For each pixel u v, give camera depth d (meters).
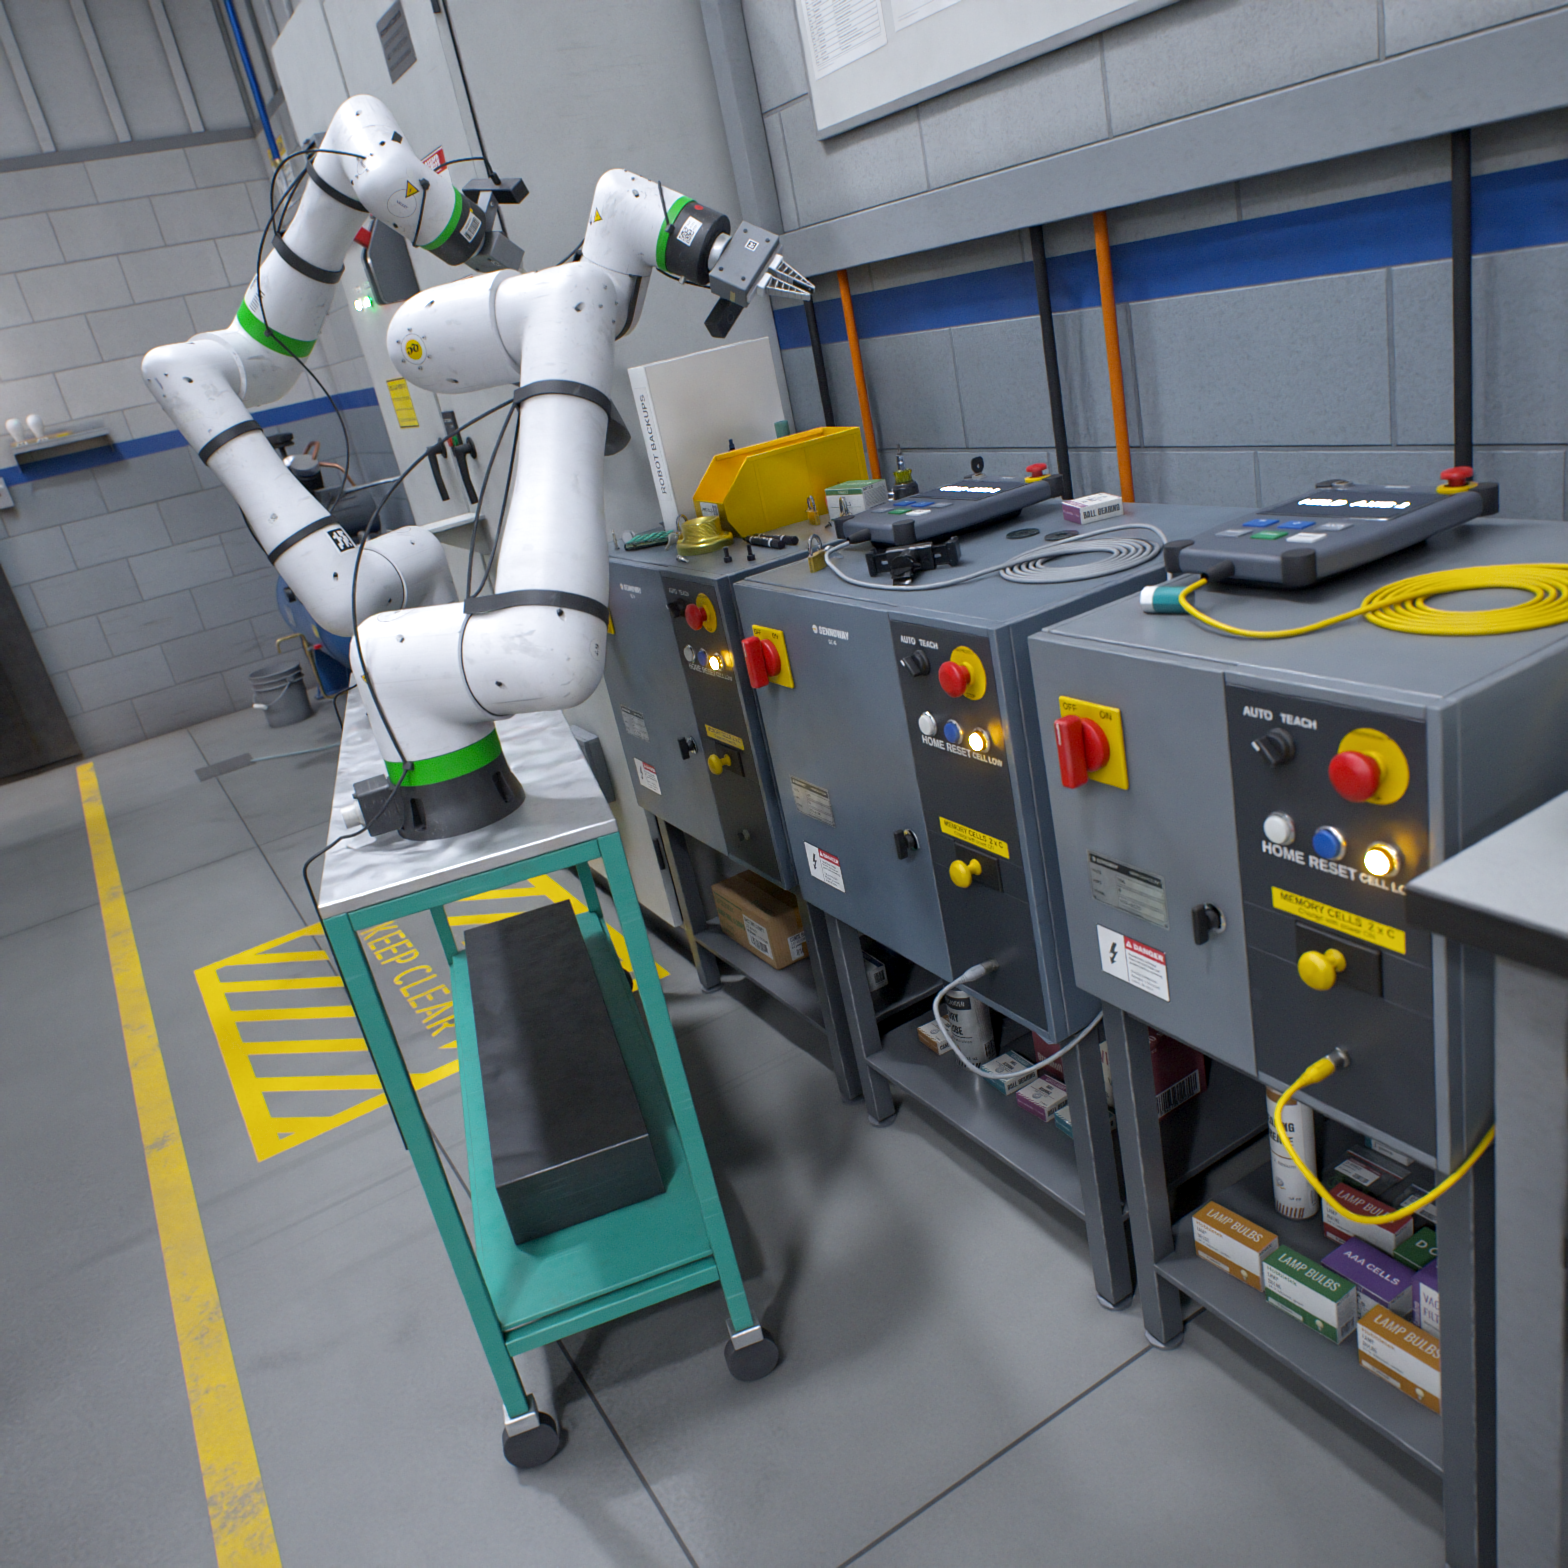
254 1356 1.985
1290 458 1.648
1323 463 1.608
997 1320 1.750
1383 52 1.368
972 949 1.641
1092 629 1.289
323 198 1.978
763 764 2.020
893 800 1.681
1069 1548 1.428
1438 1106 1.068
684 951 2.942
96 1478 1.818
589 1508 1.605
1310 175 1.488
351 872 1.455
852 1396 1.682
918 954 1.774
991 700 1.413
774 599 1.770
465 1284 1.567
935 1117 2.189
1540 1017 0.832
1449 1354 1.206
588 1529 1.577
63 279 5.483
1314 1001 1.149
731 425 2.375
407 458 3.320
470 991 2.483
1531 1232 0.900
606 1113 1.823
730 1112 2.324
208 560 5.999
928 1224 1.951
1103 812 1.313
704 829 2.318
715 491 2.284
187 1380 1.965
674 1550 1.526
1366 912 1.061
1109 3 1.622
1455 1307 1.178
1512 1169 0.895
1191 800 1.194
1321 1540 1.379
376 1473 1.724
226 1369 1.970
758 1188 2.111
